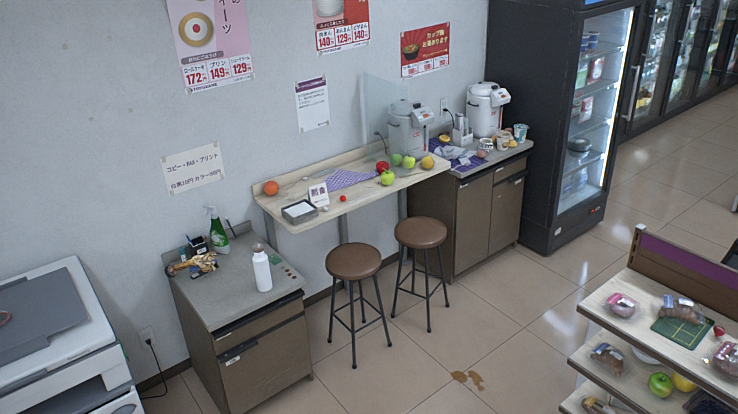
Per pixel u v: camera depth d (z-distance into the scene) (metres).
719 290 1.727
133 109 2.423
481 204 3.561
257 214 3.051
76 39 2.186
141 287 2.760
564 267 3.848
